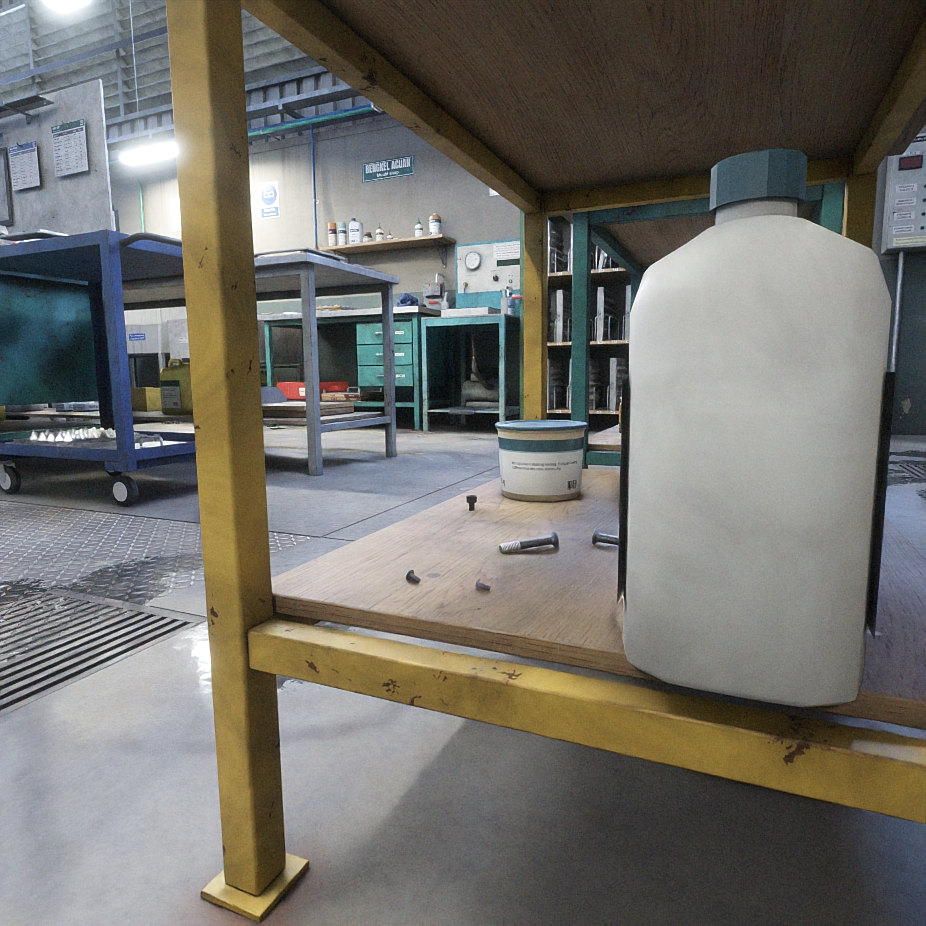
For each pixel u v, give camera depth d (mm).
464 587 493
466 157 793
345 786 617
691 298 302
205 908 477
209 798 602
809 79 670
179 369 2947
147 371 6327
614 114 756
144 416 2925
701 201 1281
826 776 308
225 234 421
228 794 477
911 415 3778
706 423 305
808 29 571
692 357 304
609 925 459
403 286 5048
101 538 1583
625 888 492
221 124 413
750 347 293
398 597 472
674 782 617
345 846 539
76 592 1182
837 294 277
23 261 2047
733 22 559
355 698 784
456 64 629
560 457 802
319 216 5285
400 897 485
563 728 362
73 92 2636
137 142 5963
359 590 489
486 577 516
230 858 485
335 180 5180
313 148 5180
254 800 470
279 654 444
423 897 485
